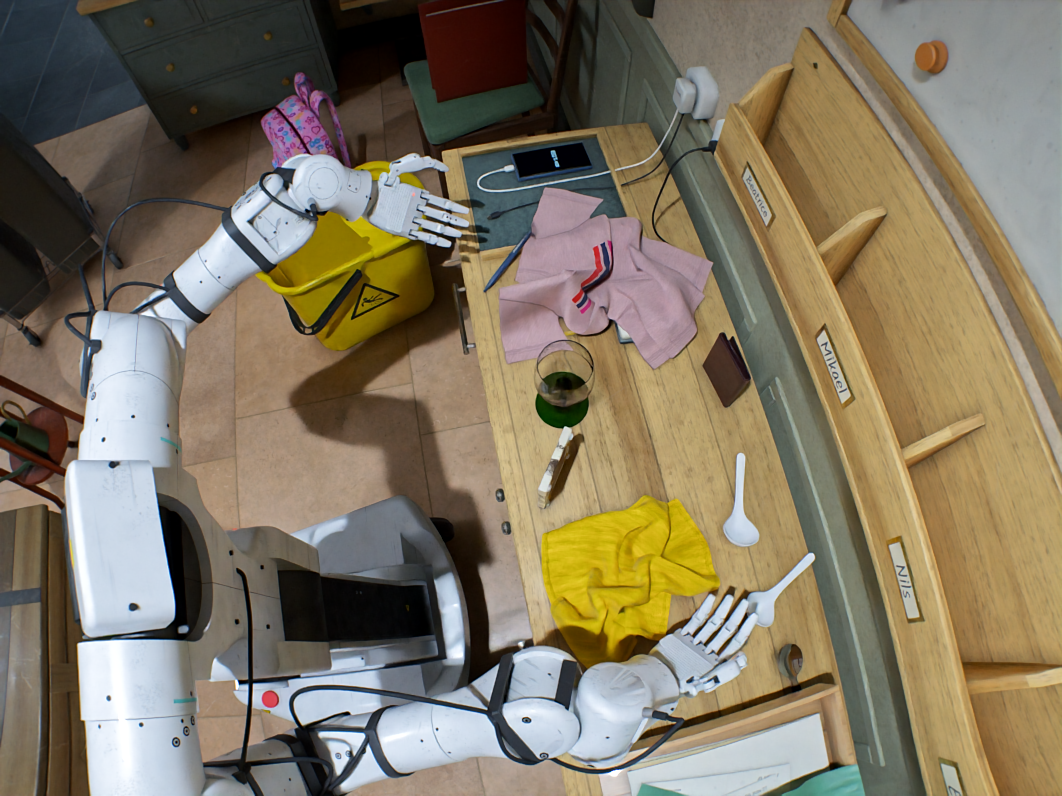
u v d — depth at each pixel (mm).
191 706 410
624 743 554
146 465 399
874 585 712
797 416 907
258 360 1913
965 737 442
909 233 537
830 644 824
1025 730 444
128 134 2400
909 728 633
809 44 603
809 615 842
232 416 1842
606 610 797
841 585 825
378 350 1915
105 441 438
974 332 472
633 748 690
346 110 2344
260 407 1851
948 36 401
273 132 1758
